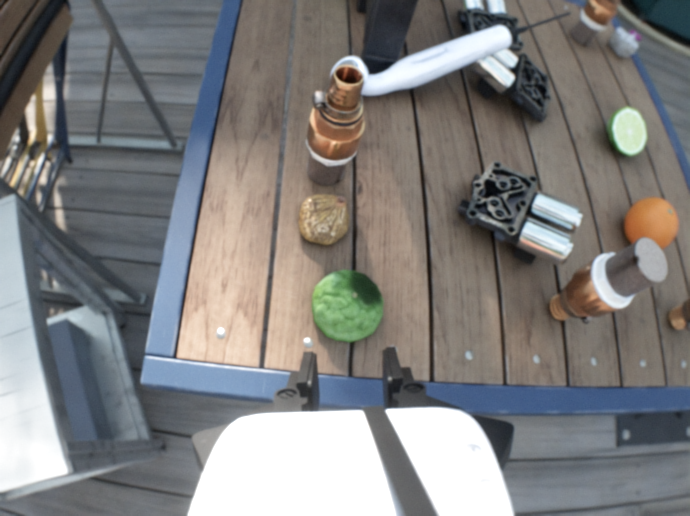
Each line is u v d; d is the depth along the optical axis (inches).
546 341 13.62
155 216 48.62
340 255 14.82
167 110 54.15
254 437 5.84
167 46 59.01
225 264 14.70
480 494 3.96
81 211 48.71
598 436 38.57
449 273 14.58
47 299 44.82
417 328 13.87
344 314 13.04
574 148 17.06
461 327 13.86
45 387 18.23
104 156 51.56
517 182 14.53
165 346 13.64
